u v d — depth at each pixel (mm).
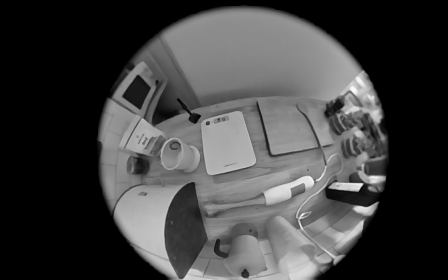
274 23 106
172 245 96
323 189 268
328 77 293
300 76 324
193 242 157
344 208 205
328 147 310
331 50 144
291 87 408
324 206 248
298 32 121
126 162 219
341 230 125
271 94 463
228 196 278
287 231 236
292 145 294
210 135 311
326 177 279
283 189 233
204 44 155
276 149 292
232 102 367
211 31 120
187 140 329
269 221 252
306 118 323
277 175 291
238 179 291
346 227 122
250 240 160
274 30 129
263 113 327
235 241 162
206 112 358
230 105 363
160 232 101
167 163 228
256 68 289
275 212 259
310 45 156
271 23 107
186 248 124
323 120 322
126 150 225
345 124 263
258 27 123
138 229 91
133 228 89
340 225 145
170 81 588
